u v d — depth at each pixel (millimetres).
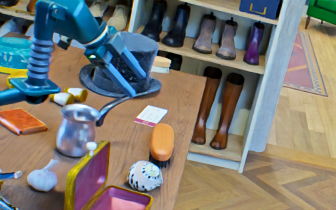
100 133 1679
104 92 1936
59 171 1445
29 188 1349
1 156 1438
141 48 1970
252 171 3777
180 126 1860
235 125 3979
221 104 3927
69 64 2084
